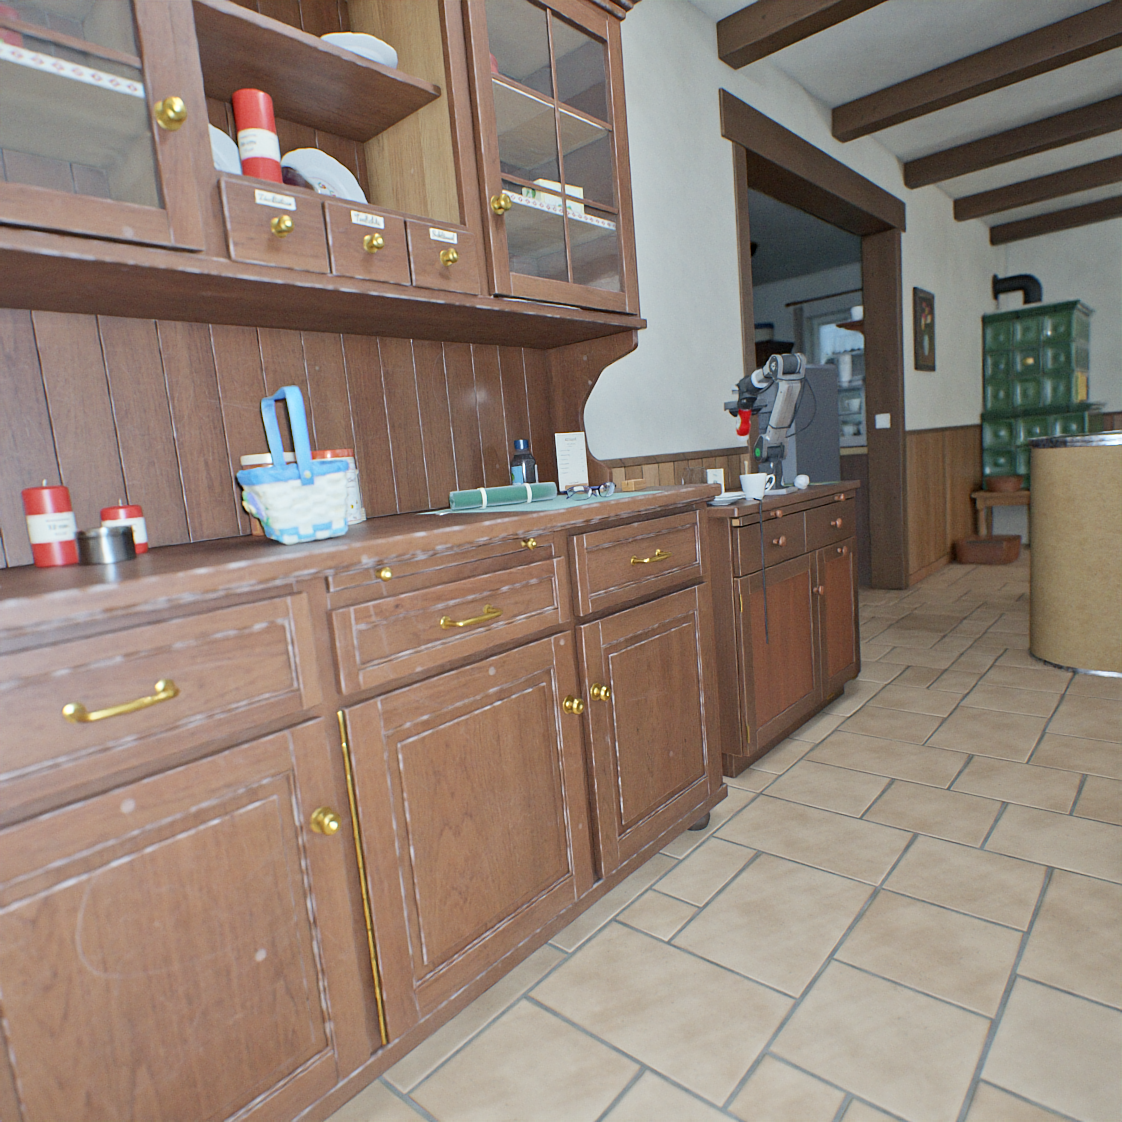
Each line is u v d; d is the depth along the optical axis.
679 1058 1.219
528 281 1.536
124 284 1.079
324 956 1.052
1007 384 5.877
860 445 4.773
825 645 2.558
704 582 1.814
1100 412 6.048
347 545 1.049
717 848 1.844
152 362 1.313
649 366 2.499
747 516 2.092
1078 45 2.931
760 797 2.089
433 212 1.512
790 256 6.398
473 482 1.888
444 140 1.459
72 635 0.827
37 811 0.807
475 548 1.263
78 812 0.818
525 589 1.349
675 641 1.721
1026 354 5.764
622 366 2.386
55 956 0.806
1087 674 2.832
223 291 1.165
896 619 3.911
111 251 0.968
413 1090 1.206
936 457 5.052
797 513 2.356
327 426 1.574
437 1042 1.300
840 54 3.073
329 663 1.069
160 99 0.998
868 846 1.794
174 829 0.901
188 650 0.907
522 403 2.012
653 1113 1.122
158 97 0.996
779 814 1.985
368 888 1.109
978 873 1.647
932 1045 1.200
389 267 1.284
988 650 3.242
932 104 3.326
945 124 3.884
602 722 1.520
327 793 1.048
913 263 4.579
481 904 1.281
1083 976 1.318
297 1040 1.026
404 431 1.723
